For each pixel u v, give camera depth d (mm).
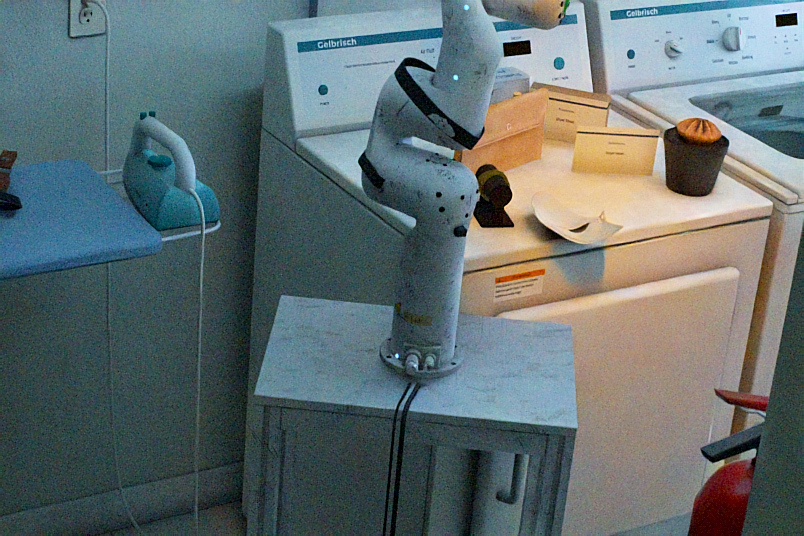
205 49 3323
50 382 3449
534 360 2648
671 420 3192
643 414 3145
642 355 3079
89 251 2805
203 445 3715
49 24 3133
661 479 3247
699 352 3155
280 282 3367
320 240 3197
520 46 3459
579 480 3128
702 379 3191
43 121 3207
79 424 3527
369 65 3289
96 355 3480
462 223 2492
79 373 3476
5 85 3137
